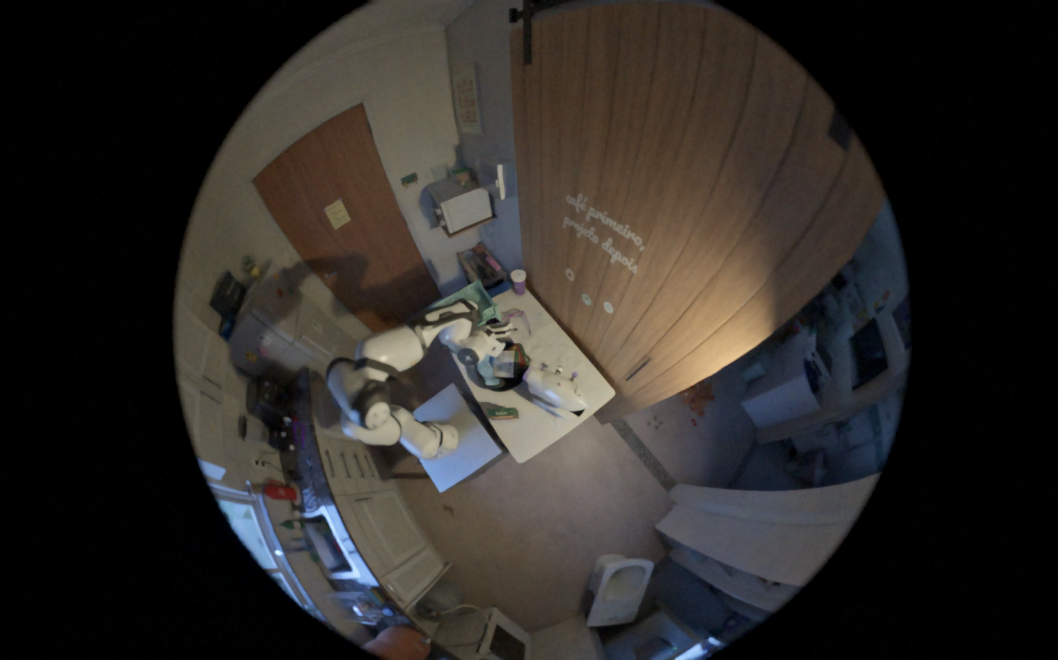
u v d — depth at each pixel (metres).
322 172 0.681
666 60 0.143
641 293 0.629
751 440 1.421
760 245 0.252
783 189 0.155
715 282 0.388
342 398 0.316
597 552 1.077
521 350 1.082
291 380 0.865
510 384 1.090
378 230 1.319
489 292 1.809
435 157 1.183
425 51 0.442
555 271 1.027
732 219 0.279
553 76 0.339
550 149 0.570
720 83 0.113
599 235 0.648
